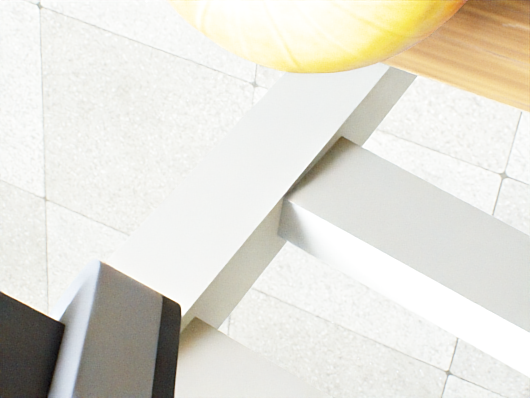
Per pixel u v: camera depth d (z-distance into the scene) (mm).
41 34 1416
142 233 385
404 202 423
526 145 1171
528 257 417
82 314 73
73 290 79
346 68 254
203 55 1311
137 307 75
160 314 76
